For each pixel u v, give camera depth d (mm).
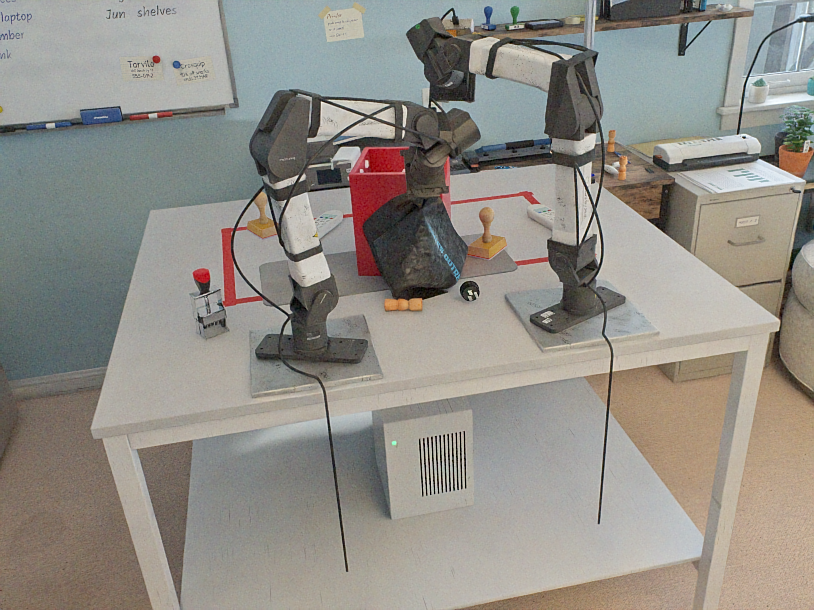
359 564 1812
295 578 1785
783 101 3012
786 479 2328
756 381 1516
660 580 2016
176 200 2720
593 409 2299
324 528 1921
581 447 2146
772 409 2635
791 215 2567
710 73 2926
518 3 2659
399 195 1600
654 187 2573
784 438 2497
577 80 1288
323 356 1377
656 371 2874
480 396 2388
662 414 2641
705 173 2613
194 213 2118
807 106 3061
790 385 2753
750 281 2656
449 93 1581
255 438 2260
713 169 2645
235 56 2546
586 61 1308
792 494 2271
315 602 1721
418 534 1886
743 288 2664
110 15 2404
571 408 2309
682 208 2560
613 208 1989
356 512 1965
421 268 1542
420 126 1297
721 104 2994
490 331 1466
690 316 1476
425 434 1831
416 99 2735
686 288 1578
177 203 2725
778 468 2373
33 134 2526
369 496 2015
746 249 2592
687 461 2421
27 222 2649
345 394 1325
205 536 1919
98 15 2397
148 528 1383
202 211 2129
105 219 2699
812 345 2542
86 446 2652
